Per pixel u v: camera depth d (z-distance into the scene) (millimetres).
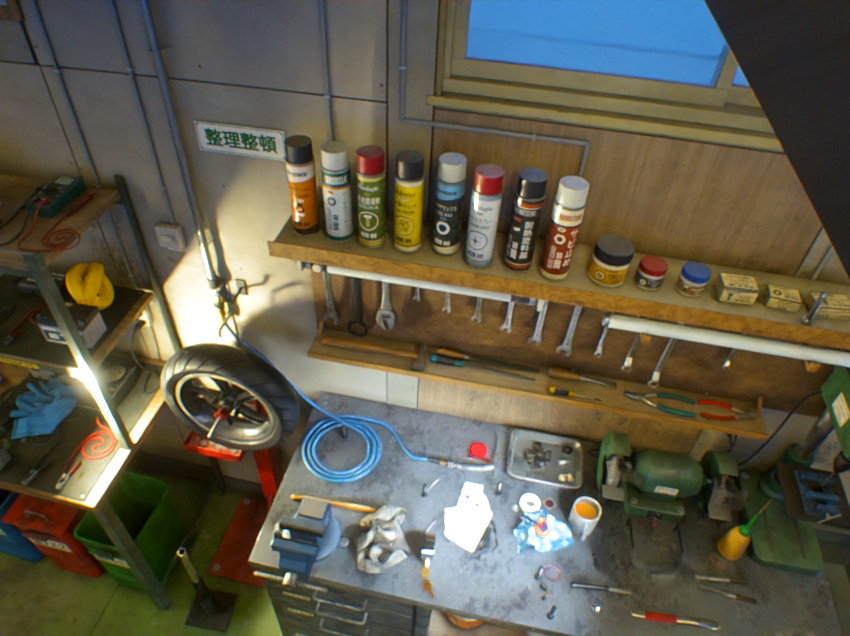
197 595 2265
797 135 187
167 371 1817
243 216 1676
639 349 1664
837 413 1488
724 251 1431
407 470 1901
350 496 1828
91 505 1775
